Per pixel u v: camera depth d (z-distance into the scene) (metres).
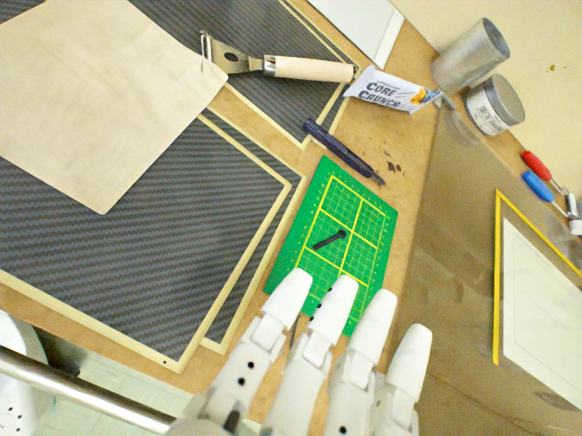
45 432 0.760
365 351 0.116
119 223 0.217
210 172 0.268
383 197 0.381
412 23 0.617
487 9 0.550
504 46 0.538
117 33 0.264
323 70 0.342
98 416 0.824
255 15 0.367
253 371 0.090
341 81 0.360
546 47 0.559
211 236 0.250
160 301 0.215
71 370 0.723
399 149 0.435
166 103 0.266
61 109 0.220
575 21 0.512
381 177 0.380
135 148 0.239
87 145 0.222
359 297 0.306
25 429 0.499
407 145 0.449
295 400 0.089
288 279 0.118
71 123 0.221
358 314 0.299
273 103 0.334
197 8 0.322
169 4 0.304
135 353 0.198
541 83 0.610
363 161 0.369
